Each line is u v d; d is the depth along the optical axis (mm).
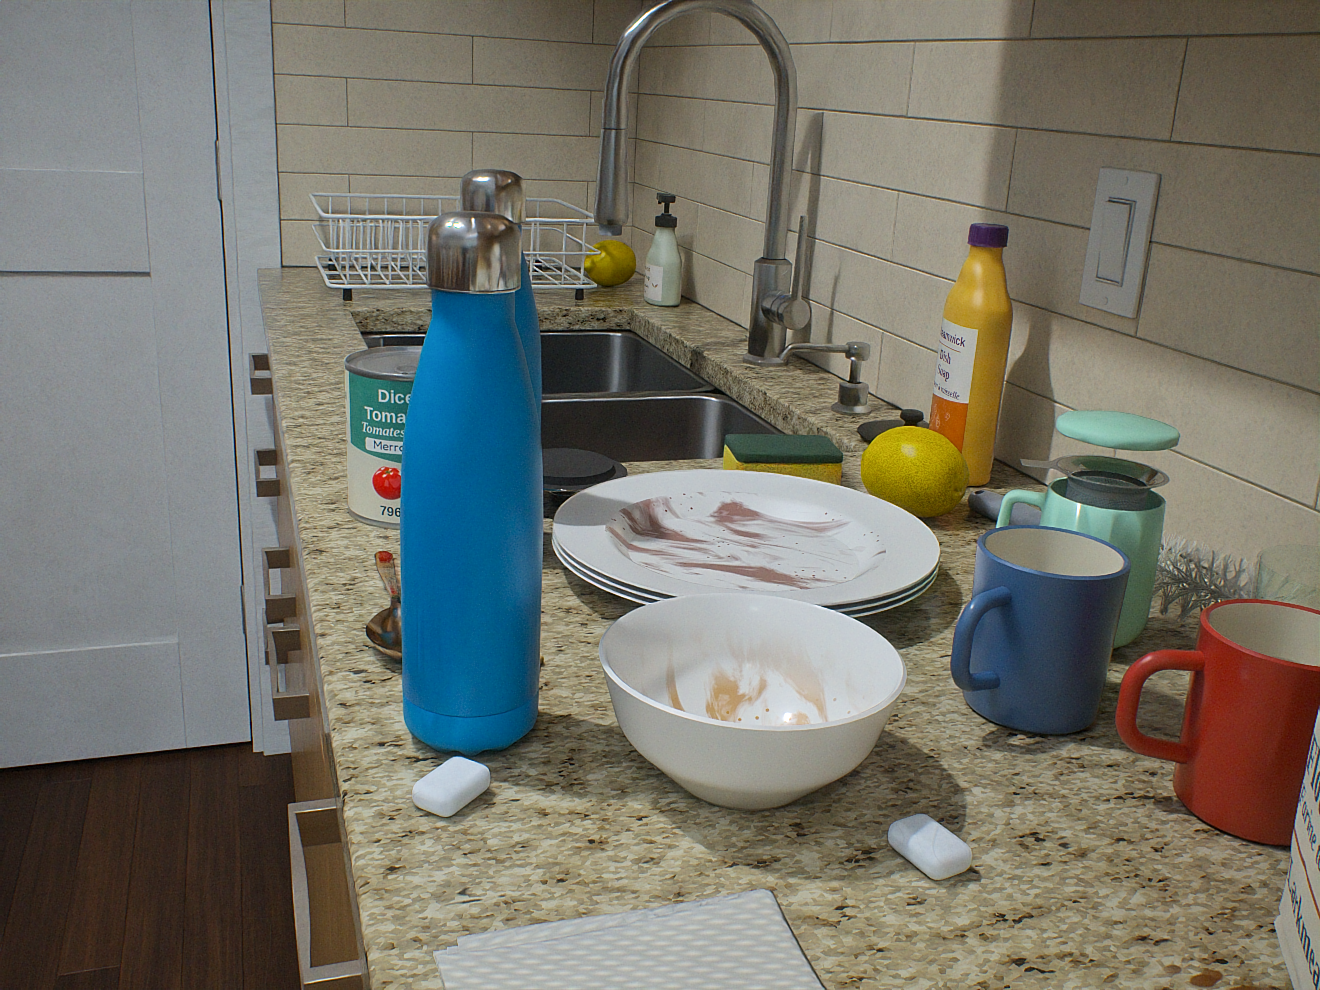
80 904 1909
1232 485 916
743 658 678
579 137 2175
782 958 485
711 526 933
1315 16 825
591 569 805
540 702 689
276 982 1771
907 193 1337
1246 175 889
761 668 676
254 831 2113
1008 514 806
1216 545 935
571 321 1871
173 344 2099
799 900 534
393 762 622
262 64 1971
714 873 549
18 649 2185
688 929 494
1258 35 873
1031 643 666
